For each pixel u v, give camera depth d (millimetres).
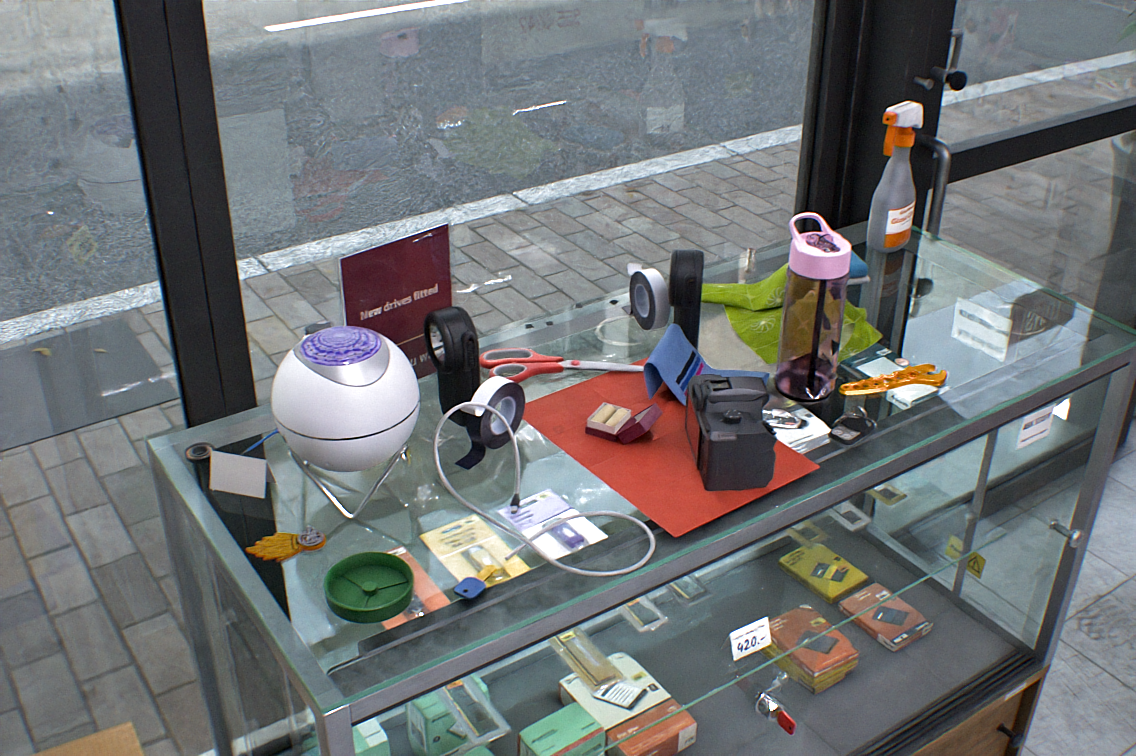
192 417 1573
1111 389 1634
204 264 1487
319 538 1188
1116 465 2978
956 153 2103
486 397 1297
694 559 1211
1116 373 1620
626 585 1166
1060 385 1502
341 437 1163
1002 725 1948
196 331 1521
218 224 1475
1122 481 2918
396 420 1185
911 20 1874
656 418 1346
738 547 1247
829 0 1921
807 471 1308
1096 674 2344
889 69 1943
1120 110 2357
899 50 1913
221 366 1564
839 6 1918
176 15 1332
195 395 1560
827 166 2068
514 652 1117
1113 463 2985
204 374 1555
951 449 1415
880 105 1982
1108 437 1660
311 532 1195
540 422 1387
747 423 1257
